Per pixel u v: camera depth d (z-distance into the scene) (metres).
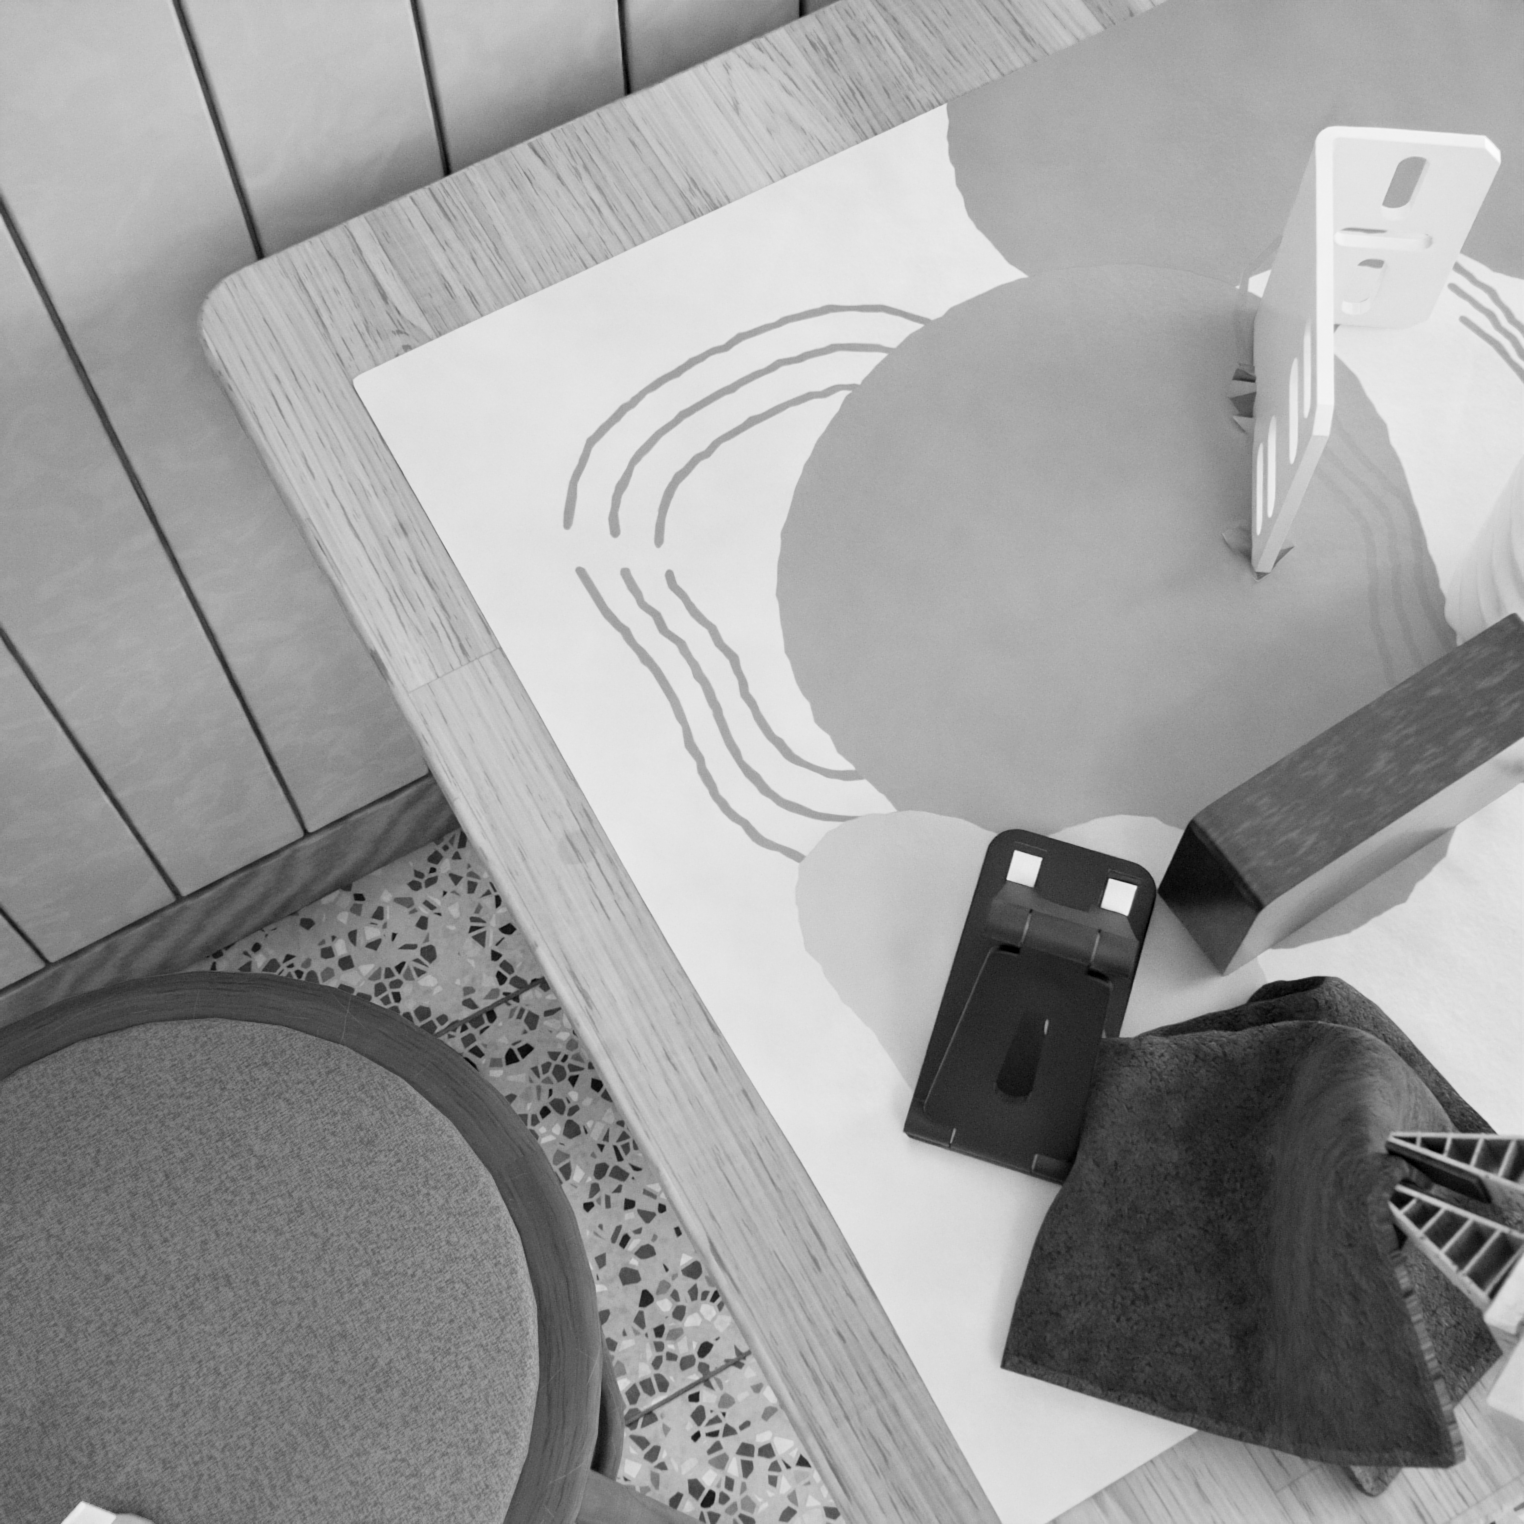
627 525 0.928
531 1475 1.052
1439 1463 0.663
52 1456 1.043
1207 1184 0.800
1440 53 1.023
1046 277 0.976
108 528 1.152
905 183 0.995
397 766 1.546
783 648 0.906
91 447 1.091
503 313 0.968
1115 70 1.020
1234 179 0.996
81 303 1.004
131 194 0.964
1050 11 1.034
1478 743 0.800
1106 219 0.988
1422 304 0.947
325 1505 1.035
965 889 0.865
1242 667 0.902
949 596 0.915
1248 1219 0.791
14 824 1.348
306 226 1.038
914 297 0.972
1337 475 0.937
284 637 1.329
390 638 0.908
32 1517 1.033
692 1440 1.502
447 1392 1.057
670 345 0.962
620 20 1.039
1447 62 1.021
